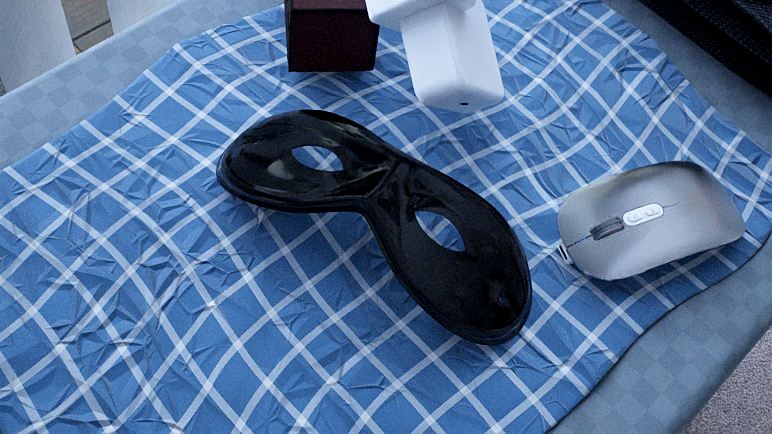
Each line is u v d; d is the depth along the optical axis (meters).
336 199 0.410
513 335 0.436
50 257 0.433
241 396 0.403
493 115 0.513
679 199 0.467
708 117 0.531
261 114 0.493
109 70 0.500
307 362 0.418
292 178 0.425
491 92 0.472
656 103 0.532
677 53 0.559
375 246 0.457
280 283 0.438
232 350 0.415
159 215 0.451
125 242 0.442
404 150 0.493
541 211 0.481
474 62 0.460
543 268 0.462
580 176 0.497
